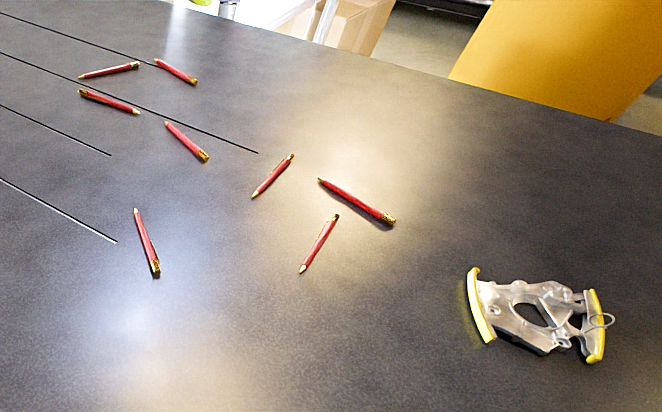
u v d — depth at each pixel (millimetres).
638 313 473
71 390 423
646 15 1936
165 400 416
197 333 462
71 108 737
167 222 566
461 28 3225
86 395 420
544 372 431
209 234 552
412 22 3296
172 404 413
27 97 760
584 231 550
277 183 613
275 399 416
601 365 435
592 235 545
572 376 428
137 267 519
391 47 3043
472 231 552
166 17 965
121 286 501
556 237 544
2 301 489
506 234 548
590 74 2149
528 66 2255
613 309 476
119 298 491
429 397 416
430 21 3305
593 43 2066
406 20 3319
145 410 410
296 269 515
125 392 421
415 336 457
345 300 487
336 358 442
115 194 601
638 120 2461
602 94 2205
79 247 540
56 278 509
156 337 459
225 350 449
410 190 601
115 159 649
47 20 959
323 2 2114
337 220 554
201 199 593
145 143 674
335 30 2061
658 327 461
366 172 626
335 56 846
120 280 507
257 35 906
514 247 534
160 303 486
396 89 768
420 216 569
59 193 603
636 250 529
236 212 577
